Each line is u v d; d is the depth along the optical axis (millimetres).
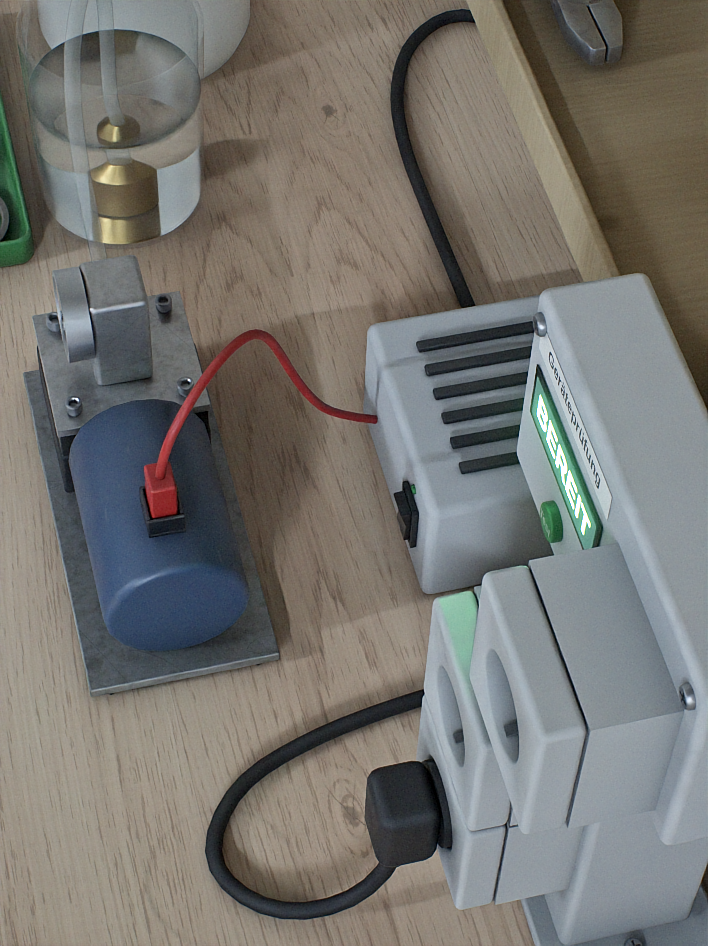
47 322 1066
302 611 1051
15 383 1129
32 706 1015
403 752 1006
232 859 971
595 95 924
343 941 950
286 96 1261
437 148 1239
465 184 1223
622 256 870
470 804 832
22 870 965
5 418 1115
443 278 1181
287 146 1237
